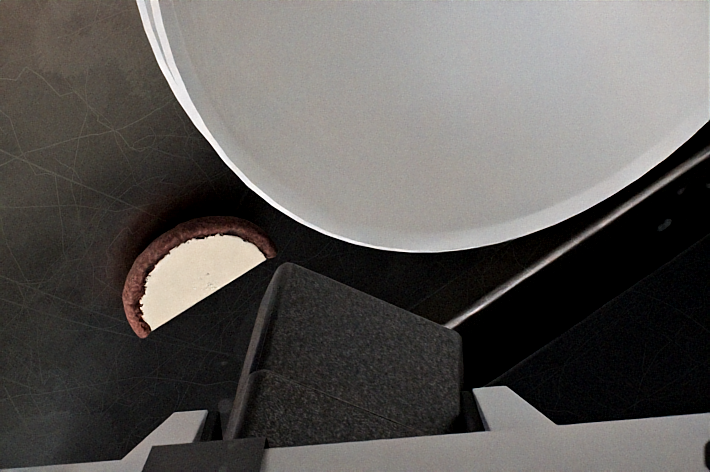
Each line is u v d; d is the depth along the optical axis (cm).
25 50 30.1
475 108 31.7
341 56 30.2
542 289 46.9
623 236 47.3
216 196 36.1
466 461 9.6
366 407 16.5
